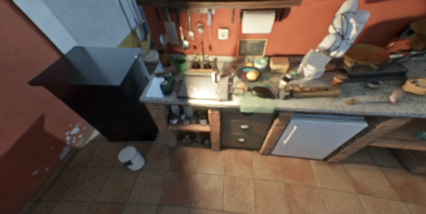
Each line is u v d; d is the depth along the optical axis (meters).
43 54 1.685
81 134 2.087
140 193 1.720
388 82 1.368
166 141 1.916
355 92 1.311
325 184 1.742
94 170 1.898
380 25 1.346
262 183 1.746
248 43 1.498
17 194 1.601
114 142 2.117
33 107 1.627
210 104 1.292
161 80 1.479
